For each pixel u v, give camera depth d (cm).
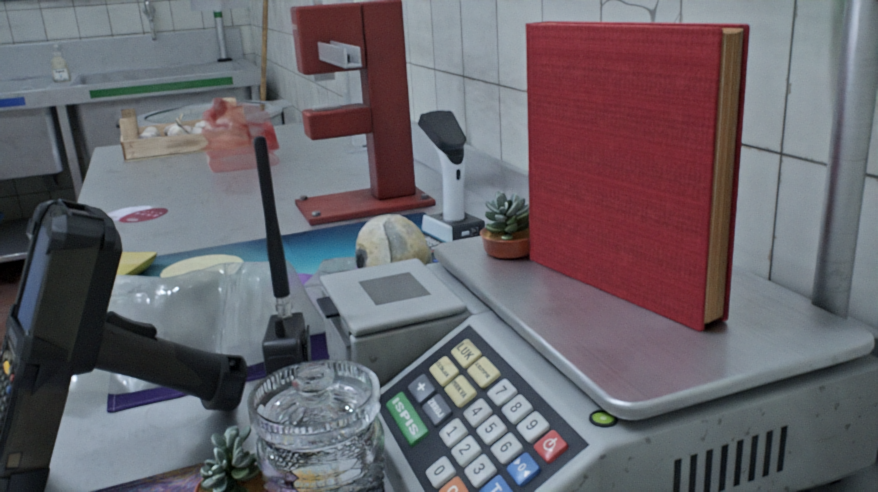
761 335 51.8
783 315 54.5
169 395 72.5
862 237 60.6
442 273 71.7
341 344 65.3
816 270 56.8
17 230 365.1
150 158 180.2
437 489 48.9
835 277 55.6
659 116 51.4
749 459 49.0
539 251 66.5
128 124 176.9
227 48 398.4
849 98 51.5
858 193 53.4
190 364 64.9
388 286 67.3
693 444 46.7
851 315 63.0
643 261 55.8
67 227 54.2
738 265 75.0
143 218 131.6
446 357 59.2
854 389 50.7
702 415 46.8
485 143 129.9
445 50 140.2
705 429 46.7
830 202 54.3
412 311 62.0
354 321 60.8
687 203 51.1
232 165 168.2
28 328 56.5
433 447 52.3
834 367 51.1
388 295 65.3
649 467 45.9
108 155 187.6
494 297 60.8
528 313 57.4
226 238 118.3
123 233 124.2
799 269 67.5
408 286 67.0
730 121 48.9
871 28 49.6
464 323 62.2
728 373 47.3
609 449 44.4
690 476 47.4
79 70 376.8
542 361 54.3
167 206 138.5
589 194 59.2
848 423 51.5
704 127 48.5
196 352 65.9
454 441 51.2
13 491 56.9
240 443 54.0
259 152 56.0
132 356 61.7
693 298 52.5
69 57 373.6
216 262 107.6
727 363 48.5
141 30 383.1
